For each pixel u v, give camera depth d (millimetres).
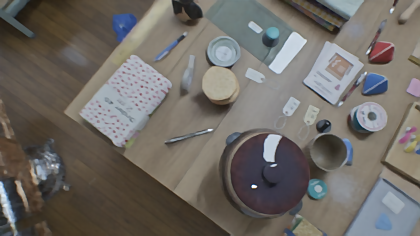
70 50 1641
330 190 637
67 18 1684
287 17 727
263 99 680
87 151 1520
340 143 583
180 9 665
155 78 625
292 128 666
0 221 1043
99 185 1483
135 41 707
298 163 435
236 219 621
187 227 1445
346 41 715
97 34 1665
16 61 1623
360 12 733
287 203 424
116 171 1499
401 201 627
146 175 1497
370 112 637
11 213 1137
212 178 639
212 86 597
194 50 704
